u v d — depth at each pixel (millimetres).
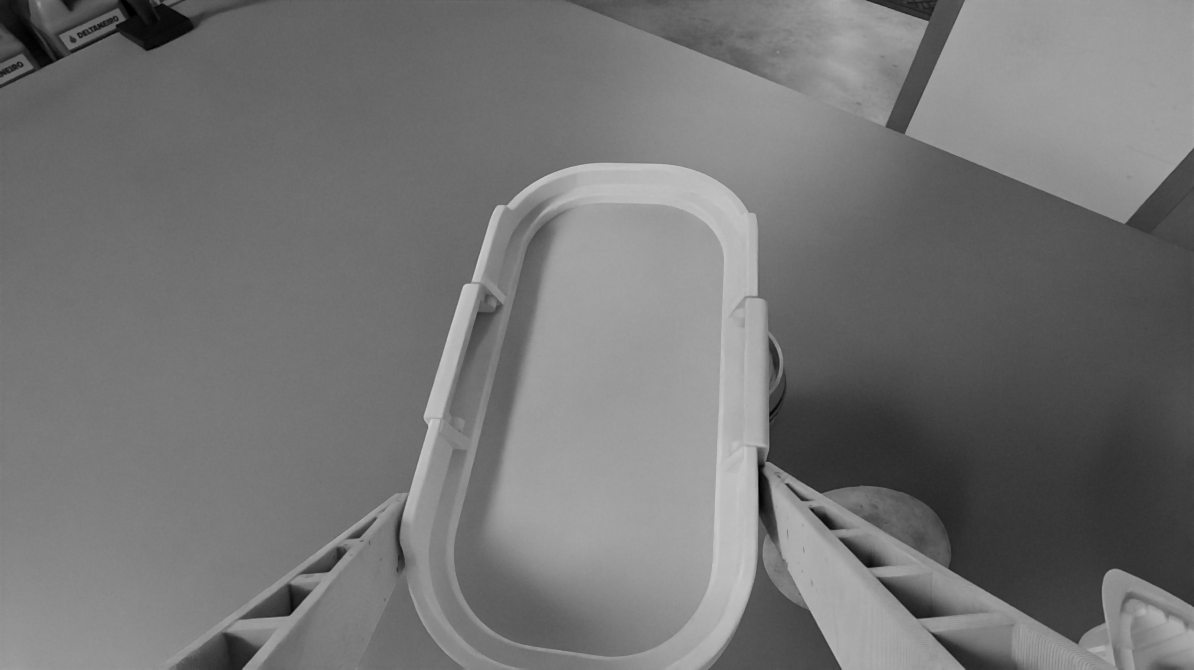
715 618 133
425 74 650
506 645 135
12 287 497
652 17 2287
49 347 463
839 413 417
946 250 496
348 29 704
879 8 2291
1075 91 626
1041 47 621
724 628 127
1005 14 622
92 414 429
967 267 486
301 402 431
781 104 607
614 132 589
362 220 530
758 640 340
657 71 643
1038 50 624
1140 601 260
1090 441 401
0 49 1582
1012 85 660
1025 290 472
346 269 499
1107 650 232
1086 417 411
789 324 459
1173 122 591
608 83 633
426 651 341
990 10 628
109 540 379
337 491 394
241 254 511
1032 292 471
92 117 623
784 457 400
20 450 415
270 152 584
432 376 441
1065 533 369
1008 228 509
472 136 590
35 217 543
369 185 555
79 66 677
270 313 476
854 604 96
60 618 354
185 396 436
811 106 605
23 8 1691
